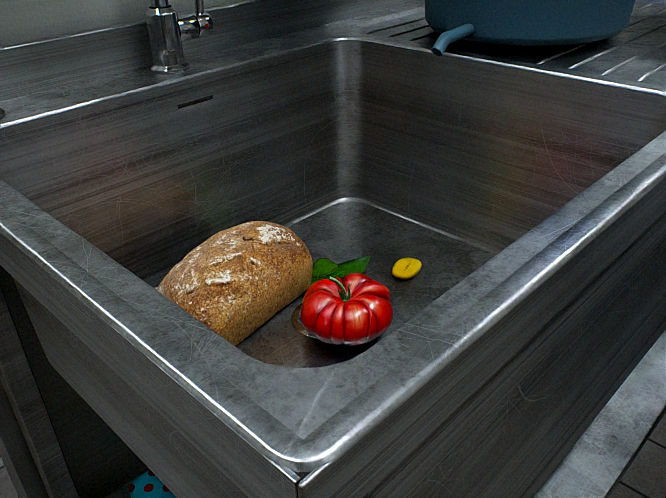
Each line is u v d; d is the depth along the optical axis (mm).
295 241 825
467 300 369
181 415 333
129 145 787
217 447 312
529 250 415
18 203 501
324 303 741
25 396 856
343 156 1078
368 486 307
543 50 904
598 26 862
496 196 907
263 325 808
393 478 340
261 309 774
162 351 334
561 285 415
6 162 686
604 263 471
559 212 460
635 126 734
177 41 820
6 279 846
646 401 1235
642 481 1307
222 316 723
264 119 934
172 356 331
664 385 1271
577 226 439
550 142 817
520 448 504
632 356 709
